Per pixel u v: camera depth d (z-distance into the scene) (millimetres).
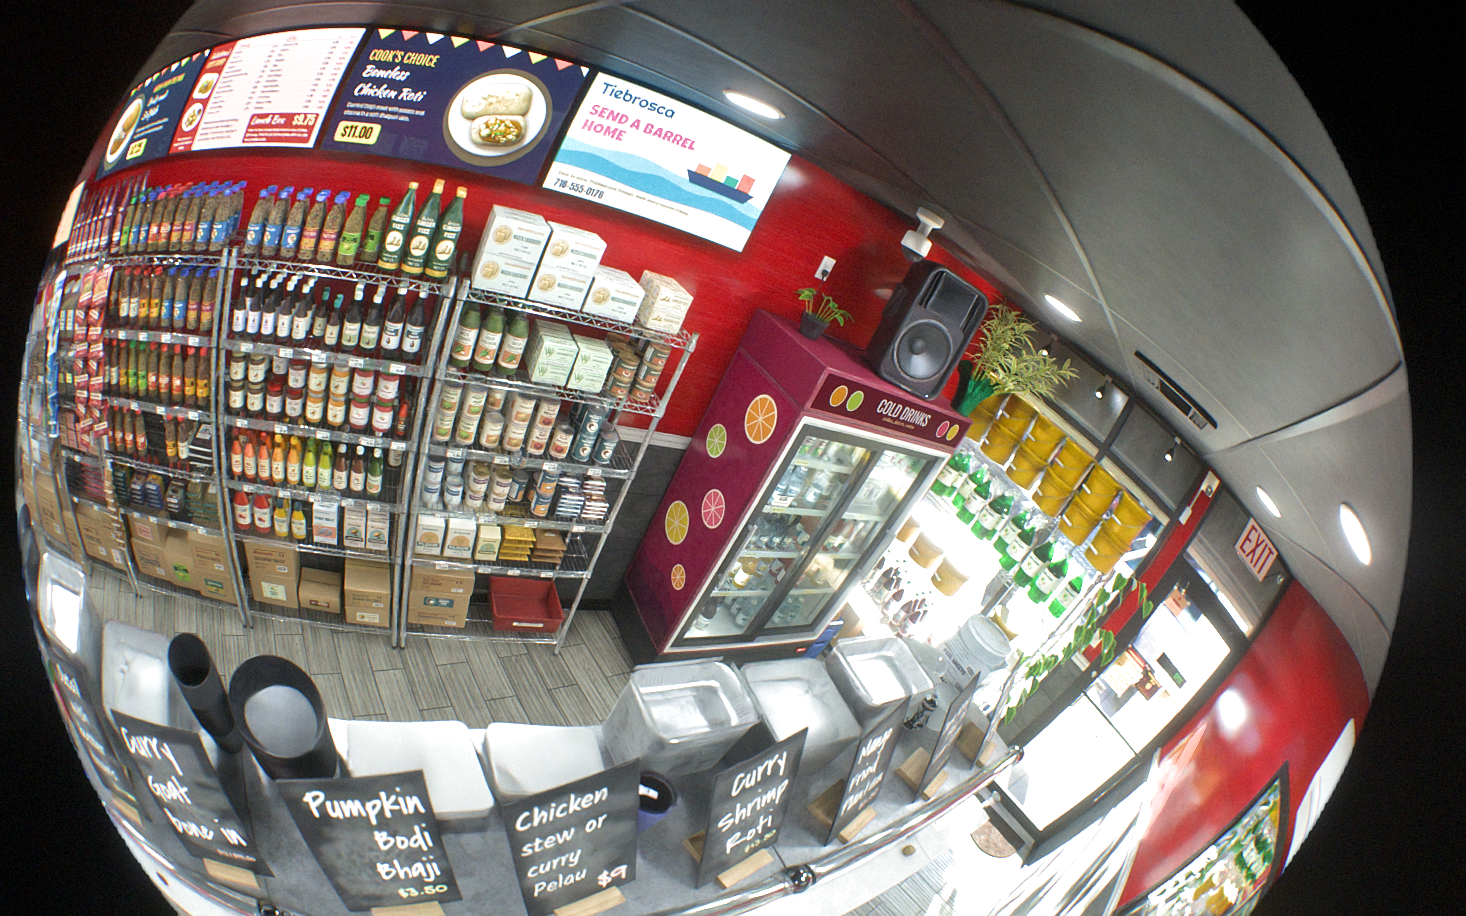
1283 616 1442
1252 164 149
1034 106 411
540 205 1871
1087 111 331
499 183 1744
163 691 397
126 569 1256
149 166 672
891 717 1007
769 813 880
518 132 1576
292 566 1937
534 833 592
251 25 502
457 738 822
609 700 2833
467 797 732
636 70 1401
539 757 868
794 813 1028
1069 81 299
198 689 406
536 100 1523
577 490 2406
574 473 2458
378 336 1655
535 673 2756
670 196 1972
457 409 2076
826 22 491
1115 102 271
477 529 2310
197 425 1451
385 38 1076
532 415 2157
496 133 1543
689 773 1031
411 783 522
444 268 1574
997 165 726
